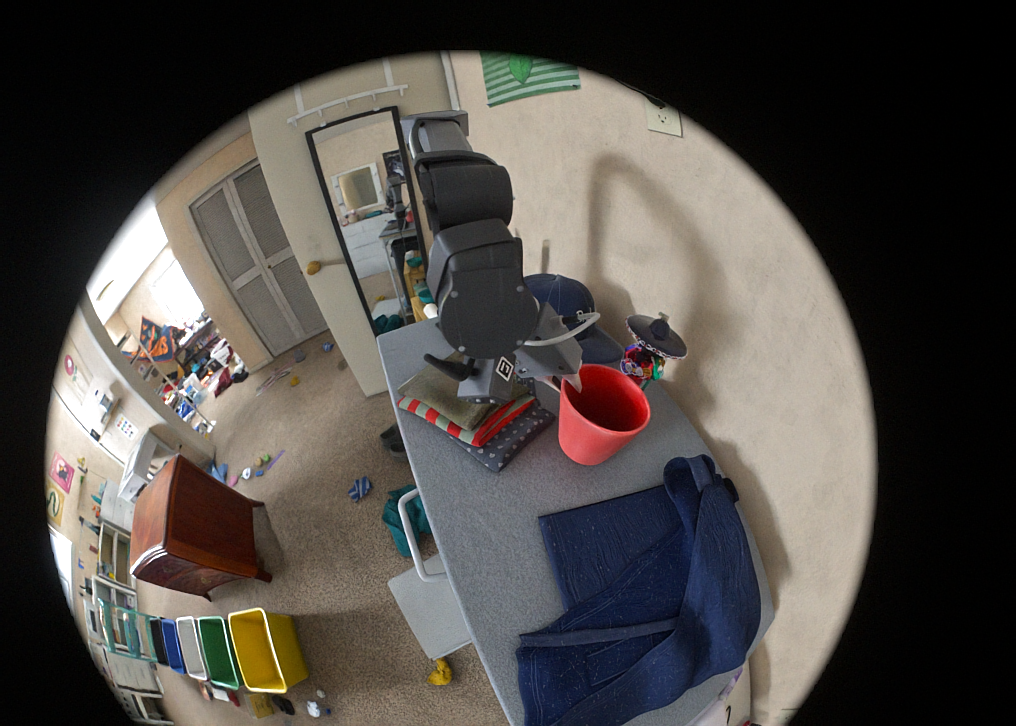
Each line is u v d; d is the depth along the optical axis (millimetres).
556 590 250
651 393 363
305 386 1754
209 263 907
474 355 154
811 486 107
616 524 267
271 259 1281
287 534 1193
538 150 259
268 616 798
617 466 309
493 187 95
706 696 127
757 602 129
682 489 245
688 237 170
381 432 1436
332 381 1725
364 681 827
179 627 687
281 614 914
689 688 135
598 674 188
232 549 886
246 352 1841
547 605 244
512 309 129
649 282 307
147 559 470
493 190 96
